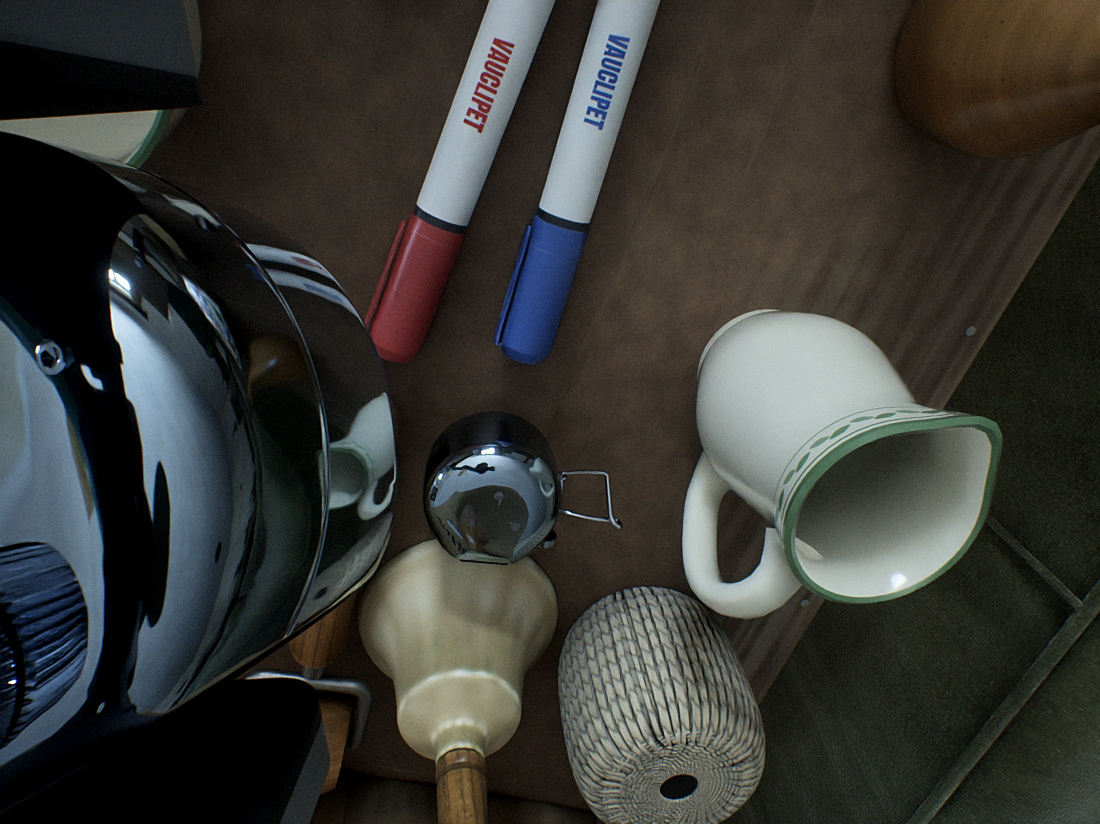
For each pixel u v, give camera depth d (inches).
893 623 15.86
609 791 10.40
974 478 7.70
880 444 9.77
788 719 18.13
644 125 9.29
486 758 13.88
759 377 8.70
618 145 9.36
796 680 18.23
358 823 12.69
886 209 10.15
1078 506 12.72
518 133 9.16
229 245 2.04
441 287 9.32
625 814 10.64
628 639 11.16
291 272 2.27
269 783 2.32
